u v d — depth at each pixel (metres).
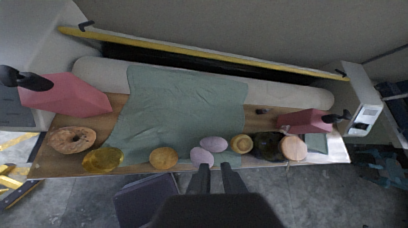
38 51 0.253
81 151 0.276
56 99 0.201
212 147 0.295
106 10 0.393
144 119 0.341
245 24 0.437
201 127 0.373
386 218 1.494
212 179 1.168
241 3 0.369
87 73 0.314
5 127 0.260
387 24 0.433
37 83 0.178
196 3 0.370
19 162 0.893
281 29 0.456
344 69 0.519
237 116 0.418
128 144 0.311
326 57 0.610
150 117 0.347
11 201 0.785
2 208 0.767
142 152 0.313
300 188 1.355
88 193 0.926
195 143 0.353
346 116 0.282
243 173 1.259
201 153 0.291
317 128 0.330
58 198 0.879
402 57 0.606
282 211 1.225
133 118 0.335
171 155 0.295
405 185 1.355
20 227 0.793
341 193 1.460
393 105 0.733
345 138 0.887
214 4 0.373
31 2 0.280
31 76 0.174
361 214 1.429
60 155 0.273
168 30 0.464
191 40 0.511
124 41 0.294
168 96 0.375
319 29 0.455
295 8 0.382
